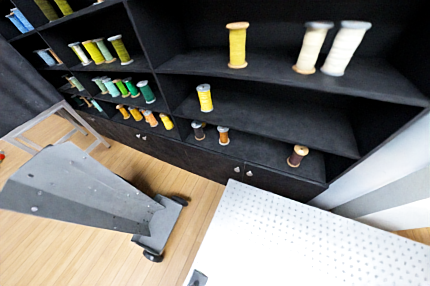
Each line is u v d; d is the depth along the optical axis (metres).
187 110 0.869
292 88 0.764
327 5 0.462
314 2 0.472
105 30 0.984
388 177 0.554
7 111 1.023
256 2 0.547
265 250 0.458
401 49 0.421
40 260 1.119
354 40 0.349
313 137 0.621
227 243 0.488
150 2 0.526
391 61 0.458
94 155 1.966
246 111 0.797
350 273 0.381
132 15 0.479
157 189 1.507
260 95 0.890
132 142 1.659
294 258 0.431
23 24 0.974
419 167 0.462
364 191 0.688
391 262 0.379
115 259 1.094
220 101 0.892
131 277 1.004
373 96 0.356
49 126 2.731
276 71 0.488
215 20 0.666
